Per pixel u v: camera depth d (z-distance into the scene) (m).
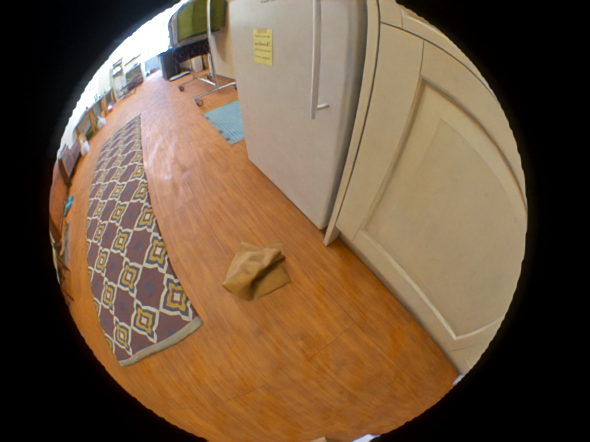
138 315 0.542
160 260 0.686
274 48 0.340
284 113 0.490
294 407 0.393
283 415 0.367
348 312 0.596
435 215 0.275
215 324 0.573
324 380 0.459
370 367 0.469
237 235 0.760
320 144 0.453
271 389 0.442
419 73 0.156
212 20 0.856
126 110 2.002
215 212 0.819
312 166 0.535
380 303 0.603
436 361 0.405
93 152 1.401
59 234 0.625
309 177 0.580
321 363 0.499
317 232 0.764
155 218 0.797
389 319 0.565
